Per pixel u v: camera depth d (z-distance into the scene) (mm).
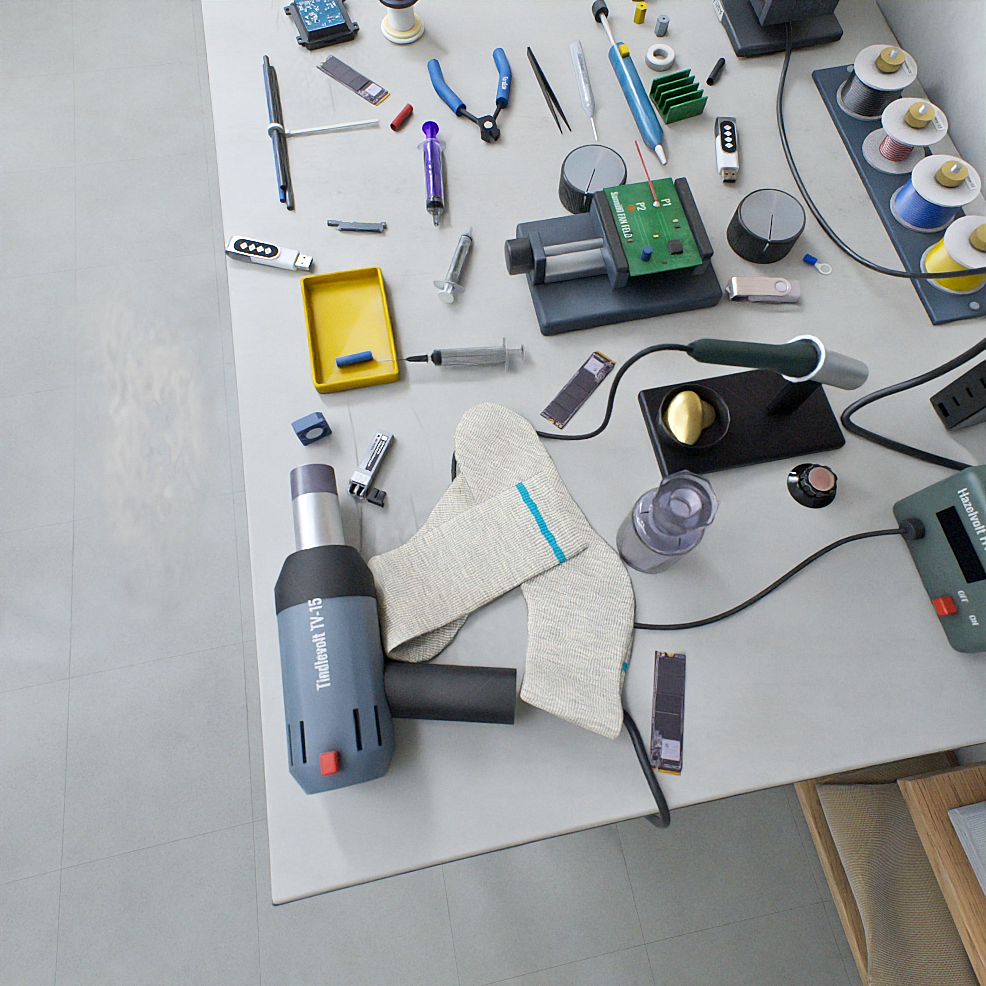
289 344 541
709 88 647
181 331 1420
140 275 1468
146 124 1617
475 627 463
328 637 398
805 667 458
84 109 1628
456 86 643
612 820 423
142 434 1335
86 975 1025
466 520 478
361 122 619
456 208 593
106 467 1308
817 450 506
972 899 536
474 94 640
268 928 1047
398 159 611
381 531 487
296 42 659
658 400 515
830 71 648
